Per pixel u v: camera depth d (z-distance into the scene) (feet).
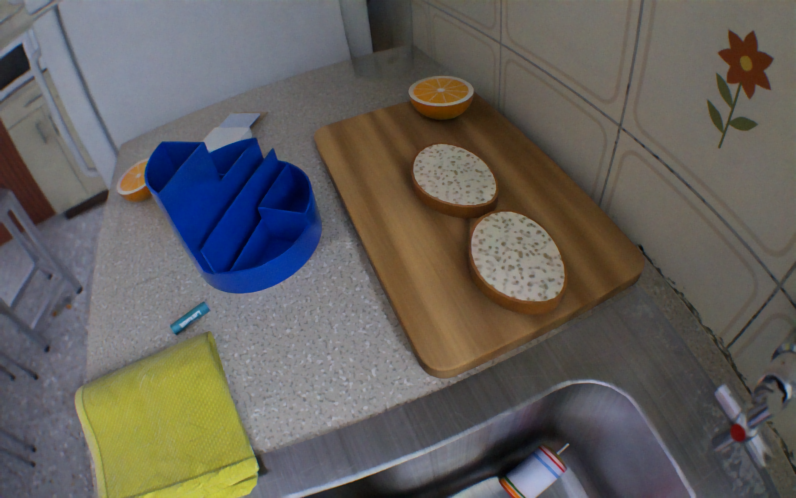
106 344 1.133
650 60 0.880
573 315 1.058
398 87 1.980
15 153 5.323
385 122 1.668
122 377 0.967
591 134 1.246
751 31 0.547
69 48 1.570
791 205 0.605
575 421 1.119
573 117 1.301
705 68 0.721
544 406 1.020
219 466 0.844
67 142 1.958
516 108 1.619
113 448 0.861
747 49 0.580
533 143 1.505
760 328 0.766
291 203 1.464
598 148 1.239
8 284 5.457
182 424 0.909
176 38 1.848
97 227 6.155
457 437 0.906
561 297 1.021
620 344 1.001
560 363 0.992
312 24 2.134
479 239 1.161
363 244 1.259
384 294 1.197
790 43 0.462
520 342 1.024
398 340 1.096
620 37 0.943
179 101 2.107
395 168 1.466
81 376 4.205
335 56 2.332
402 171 1.452
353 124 1.681
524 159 1.446
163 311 1.212
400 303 1.102
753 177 0.698
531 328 1.015
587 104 1.205
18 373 4.176
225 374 1.057
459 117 1.651
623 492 0.991
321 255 1.312
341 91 2.008
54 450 3.442
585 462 1.179
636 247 1.146
